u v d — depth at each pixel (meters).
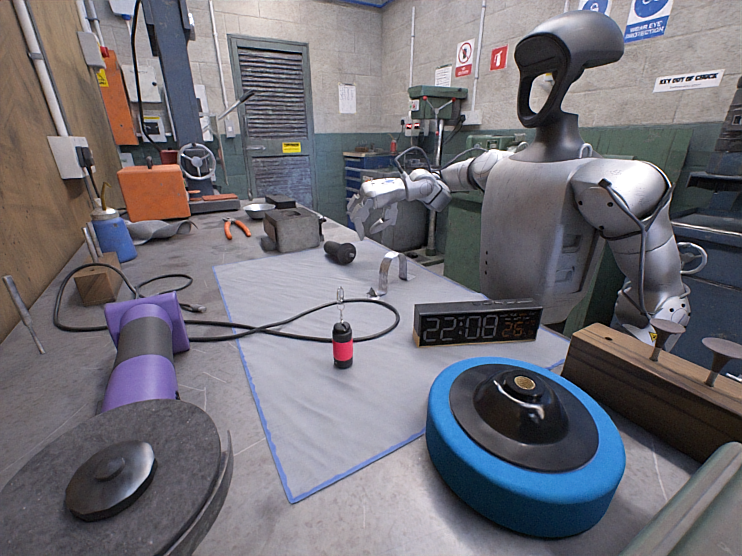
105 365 0.414
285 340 0.458
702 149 1.634
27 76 0.793
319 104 3.605
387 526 0.239
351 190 3.844
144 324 0.356
